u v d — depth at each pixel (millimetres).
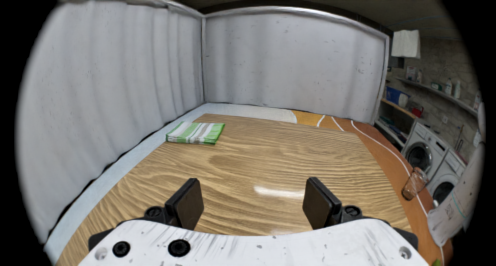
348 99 723
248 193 297
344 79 669
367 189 273
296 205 264
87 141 224
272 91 836
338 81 696
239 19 643
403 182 255
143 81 441
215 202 271
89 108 219
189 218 71
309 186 87
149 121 529
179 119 692
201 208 93
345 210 53
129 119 403
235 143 486
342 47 578
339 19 470
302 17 556
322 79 716
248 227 222
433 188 343
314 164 386
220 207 260
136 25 289
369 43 488
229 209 257
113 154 338
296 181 328
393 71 1422
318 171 358
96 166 255
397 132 1214
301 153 437
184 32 579
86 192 186
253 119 687
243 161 399
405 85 1160
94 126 251
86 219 119
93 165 241
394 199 214
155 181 301
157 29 404
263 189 308
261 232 213
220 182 324
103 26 150
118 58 278
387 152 425
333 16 464
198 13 573
